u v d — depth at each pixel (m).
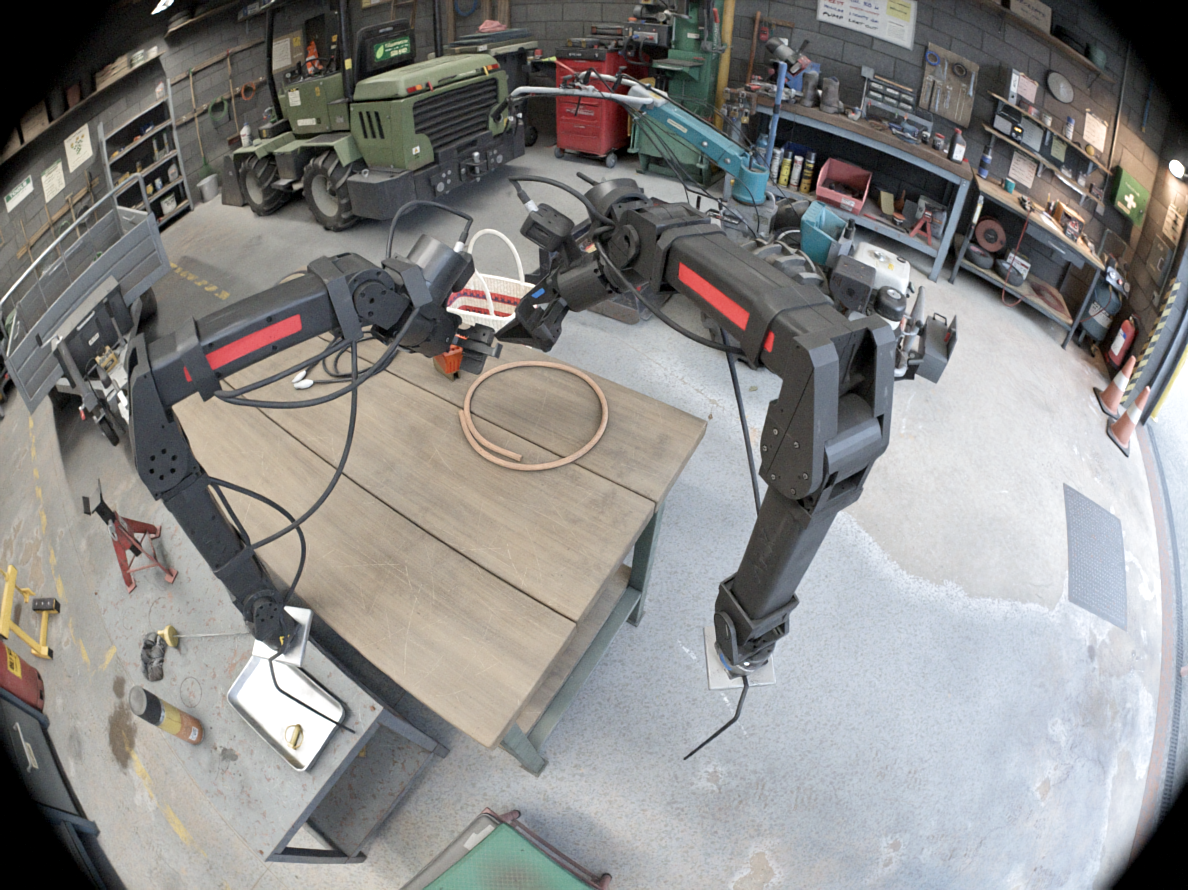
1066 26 1.186
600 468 0.832
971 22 1.819
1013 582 1.522
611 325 2.382
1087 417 2.158
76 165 2.220
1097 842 0.650
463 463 0.832
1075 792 0.880
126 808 0.775
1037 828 0.849
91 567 1.397
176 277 2.969
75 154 2.115
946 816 1.007
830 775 1.165
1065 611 1.408
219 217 3.696
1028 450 1.962
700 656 1.421
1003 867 0.794
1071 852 0.690
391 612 0.662
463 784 1.158
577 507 0.784
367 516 0.760
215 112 3.747
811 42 2.741
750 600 0.501
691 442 0.871
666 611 1.513
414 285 0.487
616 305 2.320
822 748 1.221
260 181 3.149
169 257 3.267
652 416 0.906
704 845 1.060
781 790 1.150
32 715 0.715
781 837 1.058
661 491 0.806
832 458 0.333
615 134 3.642
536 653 0.638
